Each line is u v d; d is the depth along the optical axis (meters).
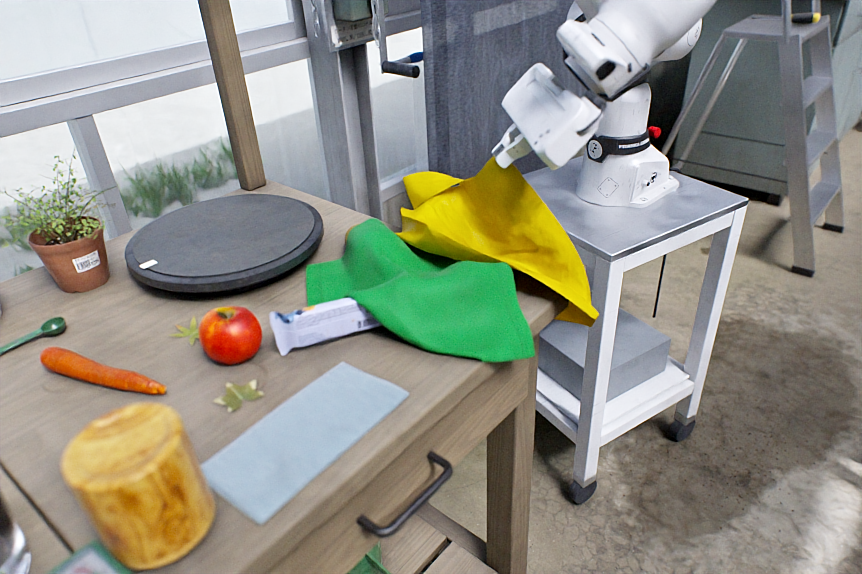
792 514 1.472
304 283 0.883
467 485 1.575
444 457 0.756
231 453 0.617
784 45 2.076
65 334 0.805
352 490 0.602
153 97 1.301
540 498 1.534
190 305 0.849
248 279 0.835
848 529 1.435
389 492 0.685
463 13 1.603
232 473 0.596
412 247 0.949
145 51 1.303
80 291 0.887
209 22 1.011
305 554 0.604
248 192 1.159
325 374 0.711
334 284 0.872
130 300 0.866
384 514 0.692
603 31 0.727
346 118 1.577
